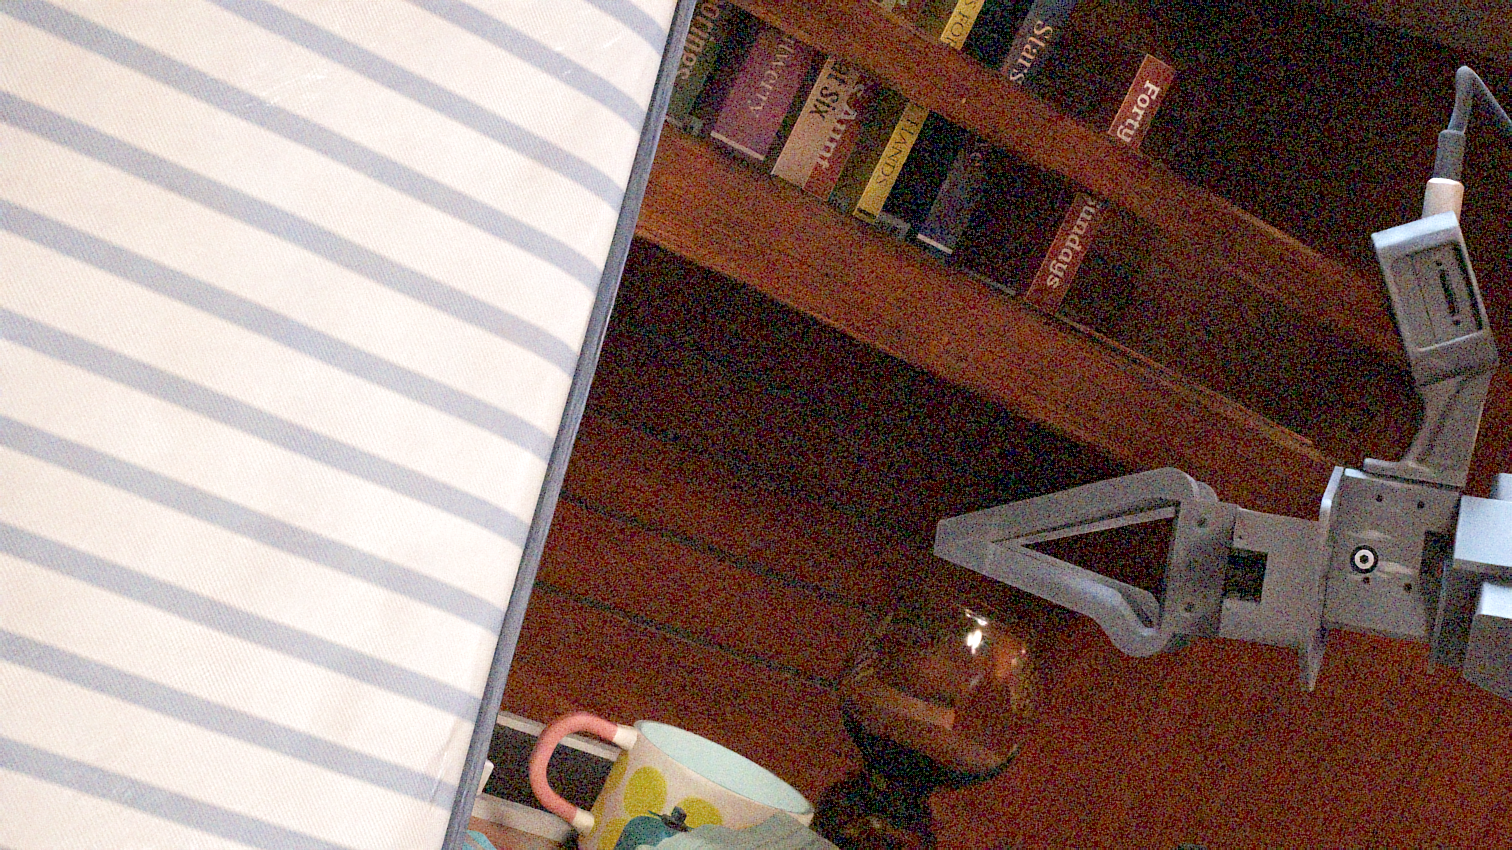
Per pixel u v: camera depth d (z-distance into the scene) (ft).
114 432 2.015
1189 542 2.626
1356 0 5.661
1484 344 2.669
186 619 2.045
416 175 2.179
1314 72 5.927
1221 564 2.618
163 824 2.028
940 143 4.829
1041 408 4.772
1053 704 5.889
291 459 2.104
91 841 1.992
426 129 2.186
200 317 2.060
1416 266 2.693
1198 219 4.845
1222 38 6.146
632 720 5.239
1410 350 2.681
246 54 2.091
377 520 2.152
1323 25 5.955
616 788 3.899
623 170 2.331
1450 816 4.984
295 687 2.102
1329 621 2.713
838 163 4.671
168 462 2.040
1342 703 5.273
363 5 2.152
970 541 2.739
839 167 4.674
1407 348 2.682
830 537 5.765
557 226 2.268
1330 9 5.934
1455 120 2.745
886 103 4.673
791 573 5.722
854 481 5.771
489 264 2.223
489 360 2.222
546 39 2.265
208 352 2.063
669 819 3.600
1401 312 2.685
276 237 2.100
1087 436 4.837
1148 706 5.670
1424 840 5.011
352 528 2.137
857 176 4.666
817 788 5.458
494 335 2.226
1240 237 4.901
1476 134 5.502
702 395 5.481
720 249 4.382
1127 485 2.648
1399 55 5.745
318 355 2.120
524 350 2.245
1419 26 5.592
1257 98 6.040
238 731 2.070
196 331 2.058
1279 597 2.527
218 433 2.065
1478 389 2.734
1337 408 5.545
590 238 2.297
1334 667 5.320
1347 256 5.666
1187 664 5.625
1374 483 2.711
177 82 2.056
